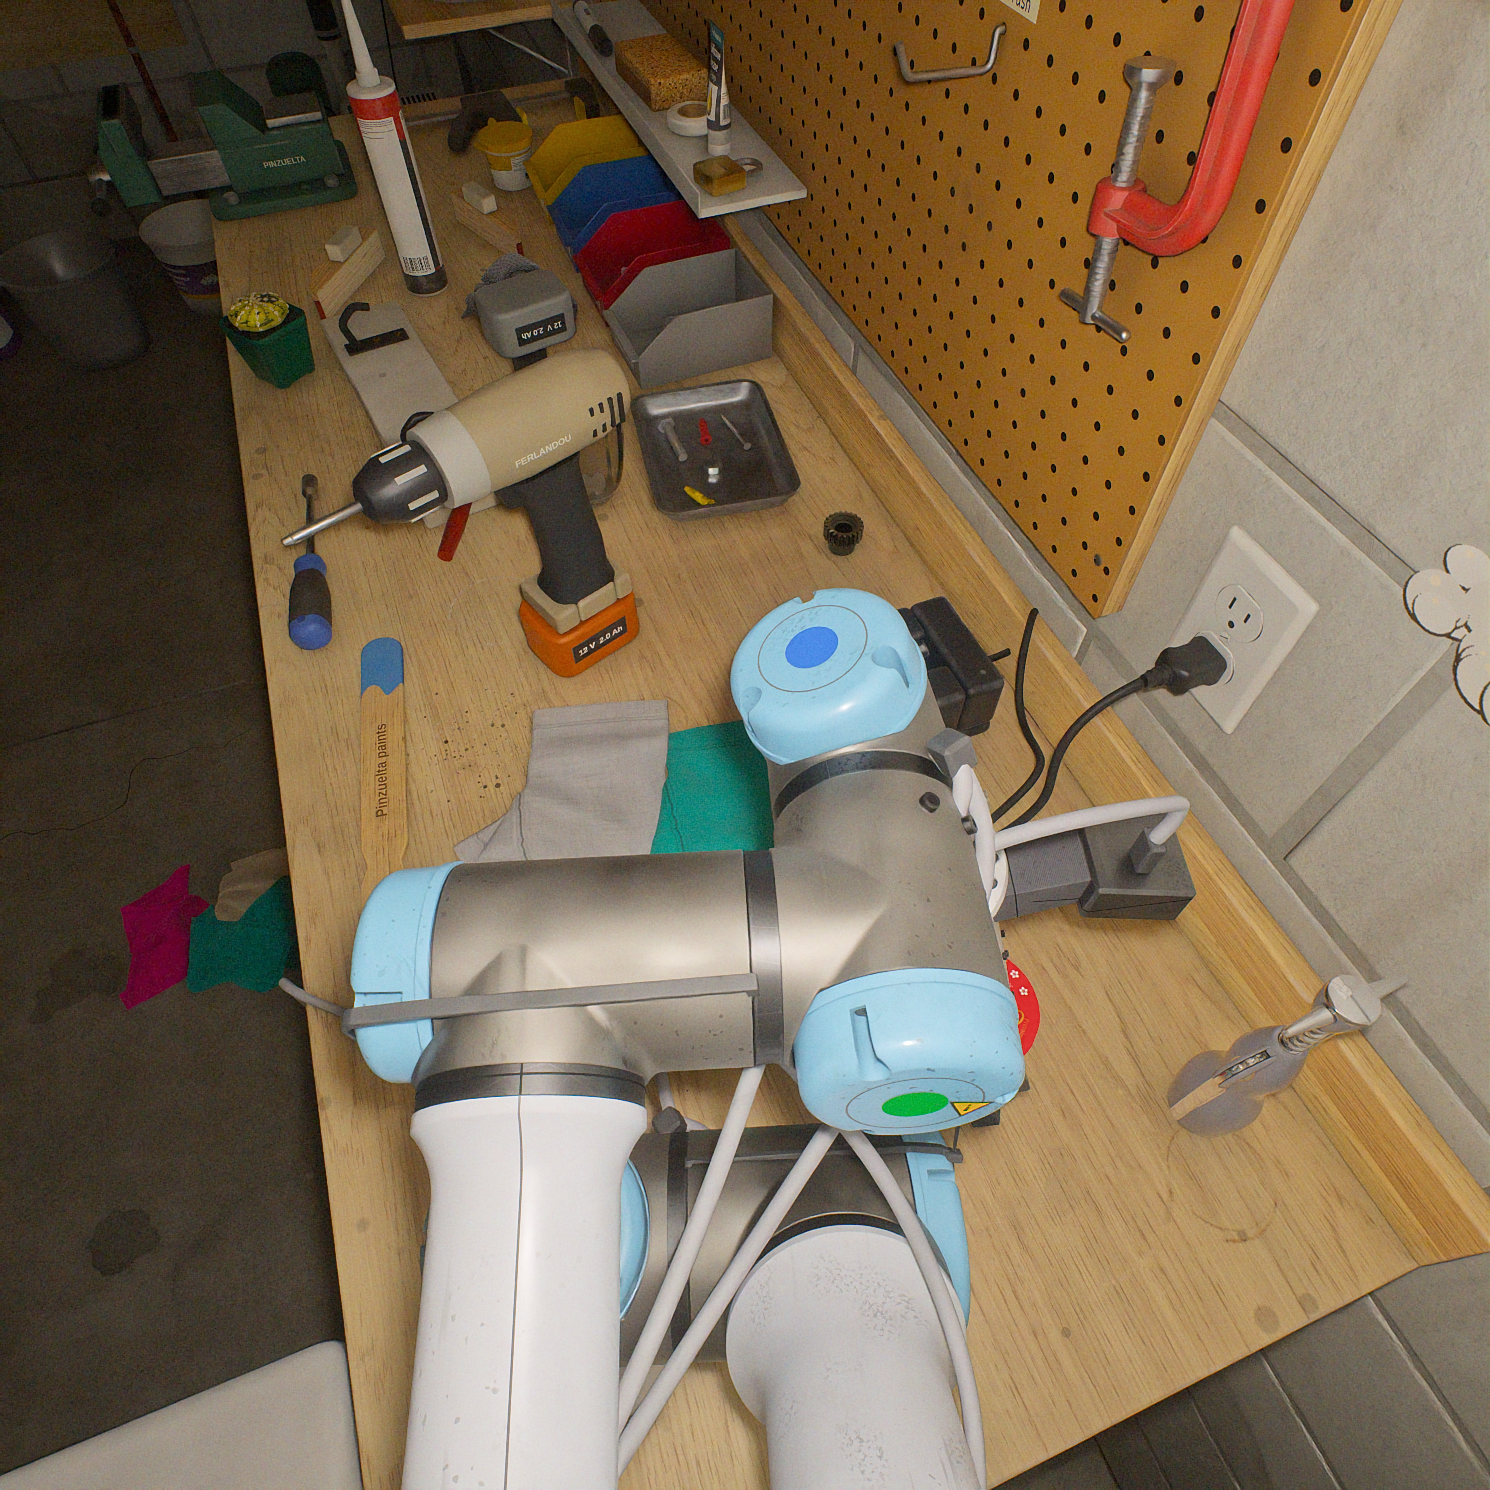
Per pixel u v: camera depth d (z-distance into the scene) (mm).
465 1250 224
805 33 777
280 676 803
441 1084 240
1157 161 476
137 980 1582
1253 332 479
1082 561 637
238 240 1227
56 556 2181
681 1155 405
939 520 817
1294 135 403
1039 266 587
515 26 1984
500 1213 226
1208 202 429
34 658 2003
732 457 958
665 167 891
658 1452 496
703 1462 494
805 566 873
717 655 812
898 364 797
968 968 249
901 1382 297
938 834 276
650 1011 251
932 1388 301
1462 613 420
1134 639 648
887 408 891
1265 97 411
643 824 711
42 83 2660
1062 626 723
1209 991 637
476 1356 212
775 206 939
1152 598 617
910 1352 312
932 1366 314
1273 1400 774
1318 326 444
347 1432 548
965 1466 278
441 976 250
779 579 864
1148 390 530
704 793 713
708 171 849
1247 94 395
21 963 1608
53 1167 1421
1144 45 462
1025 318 616
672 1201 386
